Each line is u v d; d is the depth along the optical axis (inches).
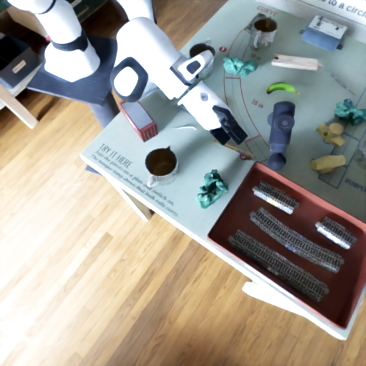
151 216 57.85
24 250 56.02
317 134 26.47
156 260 53.96
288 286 20.72
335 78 29.08
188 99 20.66
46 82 36.05
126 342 48.13
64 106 71.76
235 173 25.13
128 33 18.77
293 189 23.92
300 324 47.95
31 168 64.25
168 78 19.74
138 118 25.73
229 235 22.61
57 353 47.85
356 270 20.93
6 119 70.95
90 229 57.27
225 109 19.24
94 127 68.35
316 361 45.43
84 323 49.74
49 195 61.05
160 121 28.01
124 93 21.60
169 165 25.77
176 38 80.73
